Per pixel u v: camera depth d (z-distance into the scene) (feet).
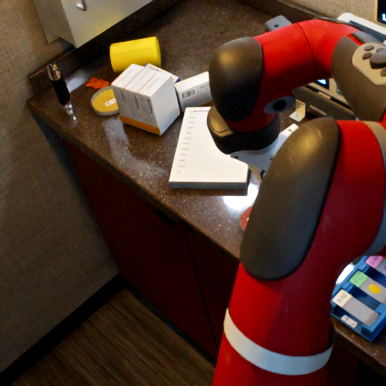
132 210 4.835
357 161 1.367
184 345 6.469
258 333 1.495
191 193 3.887
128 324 6.735
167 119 4.258
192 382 6.176
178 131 4.274
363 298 3.196
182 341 6.504
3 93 4.617
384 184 1.359
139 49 4.596
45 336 6.468
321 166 1.366
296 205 1.384
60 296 6.334
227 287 4.301
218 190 3.870
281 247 1.409
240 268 1.591
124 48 4.613
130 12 4.648
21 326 6.113
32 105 4.740
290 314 1.437
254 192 3.816
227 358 1.609
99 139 4.345
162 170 4.054
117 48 4.622
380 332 3.075
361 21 4.019
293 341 1.462
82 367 6.459
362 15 4.351
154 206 4.345
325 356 1.534
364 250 1.426
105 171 4.732
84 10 4.200
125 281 7.033
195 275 4.679
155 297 6.096
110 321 6.792
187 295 5.186
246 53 2.572
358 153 1.374
